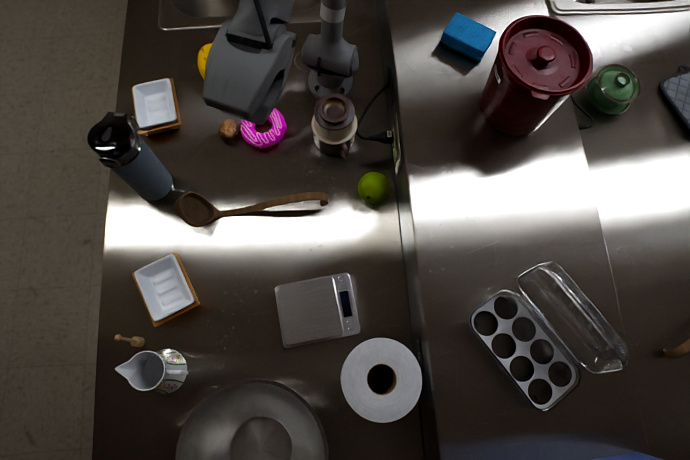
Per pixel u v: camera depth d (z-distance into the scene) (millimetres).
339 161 1106
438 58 1019
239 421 933
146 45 1192
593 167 1111
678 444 936
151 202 1070
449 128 971
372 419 730
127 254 1035
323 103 998
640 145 1131
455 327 854
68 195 2039
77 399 1798
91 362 1839
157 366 963
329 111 1006
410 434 937
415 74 1007
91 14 2320
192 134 1121
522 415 812
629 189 1096
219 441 912
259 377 965
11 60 2238
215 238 1048
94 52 2254
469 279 880
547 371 810
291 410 919
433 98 991
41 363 1834
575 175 944
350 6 1235
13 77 2210
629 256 1049
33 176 2063
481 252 895
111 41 2273
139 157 893
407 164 946
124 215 1060
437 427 805
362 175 1097
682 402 959
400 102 987
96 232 1993
